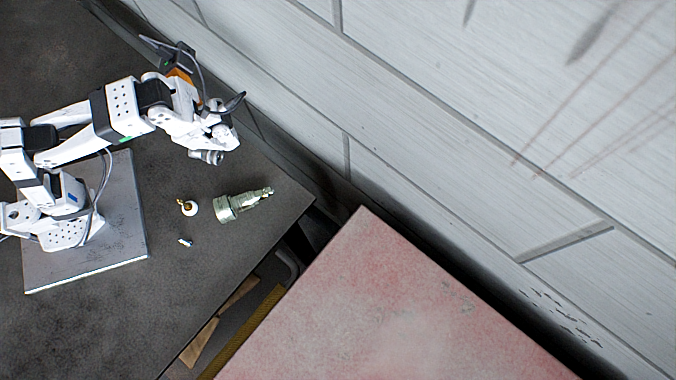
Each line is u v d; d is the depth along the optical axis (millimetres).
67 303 662
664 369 451
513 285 575
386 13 302
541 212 371
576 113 252
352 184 747
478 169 388
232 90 819
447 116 353
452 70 301
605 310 437
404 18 293
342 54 395
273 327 573
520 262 493
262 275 1280
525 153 318
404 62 335
